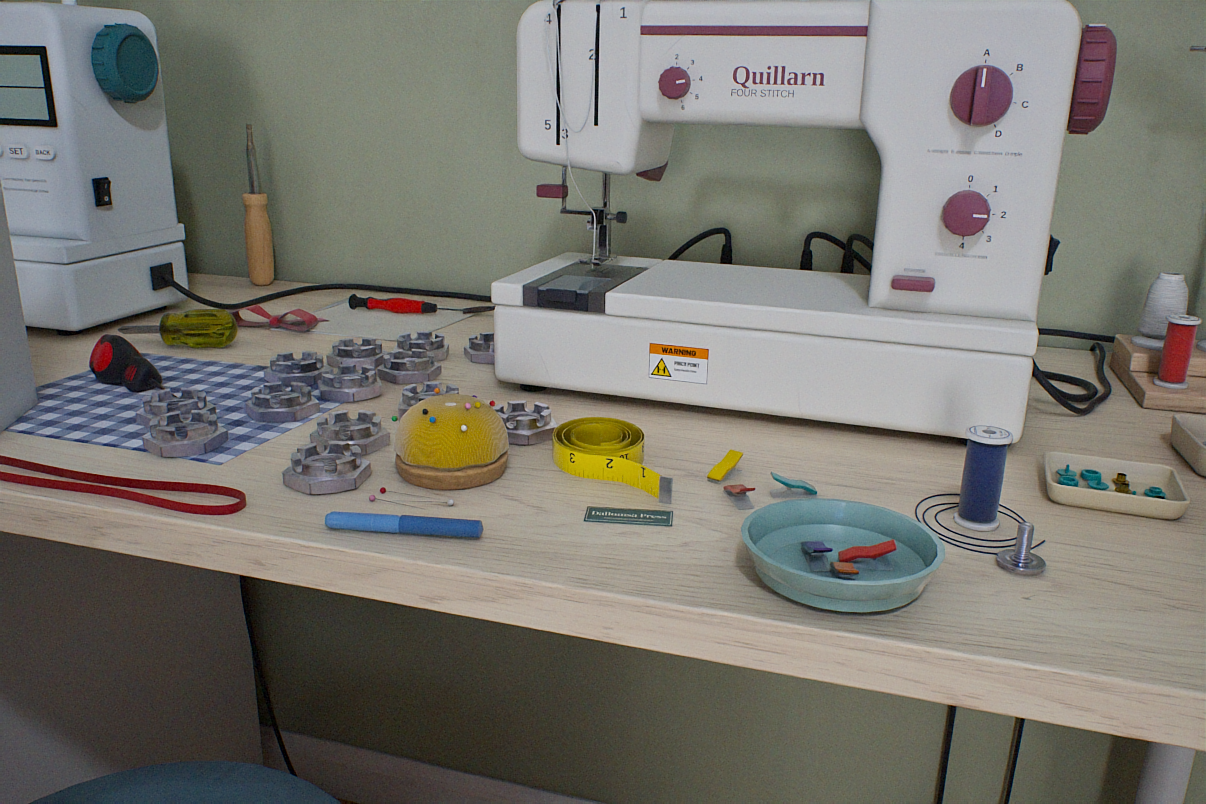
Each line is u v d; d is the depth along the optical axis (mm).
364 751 1416
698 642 483
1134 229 939
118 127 943
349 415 738
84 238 922
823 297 741
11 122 900
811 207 1021
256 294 1133
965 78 637
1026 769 1130
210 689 1286
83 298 925
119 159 948
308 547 538
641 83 727
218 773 790
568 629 504
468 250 1149
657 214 1071
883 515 537
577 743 1306
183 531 561
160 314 1032
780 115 703
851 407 708
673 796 1285
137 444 672
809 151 1006
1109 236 947
